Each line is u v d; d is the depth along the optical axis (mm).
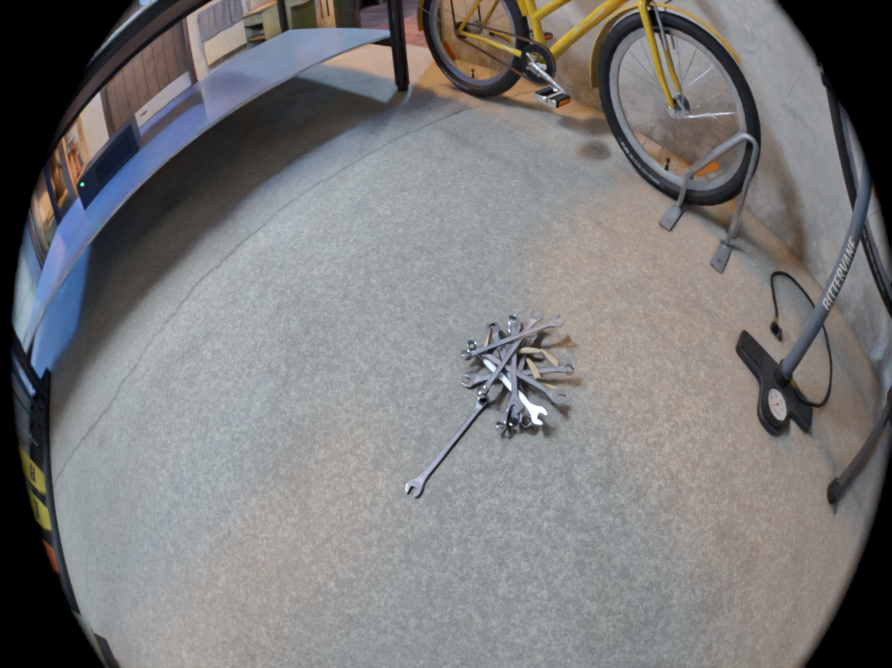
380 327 724
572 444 589
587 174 968
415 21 2195
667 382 632
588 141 1073
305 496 562
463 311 734
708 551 466
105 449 589
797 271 785
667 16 571
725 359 648
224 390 668
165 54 2007
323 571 500
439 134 1103
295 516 544
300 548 517
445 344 698
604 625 437
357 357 692
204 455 596
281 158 1126
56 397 669
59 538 404
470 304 742
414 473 579
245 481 573
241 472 581
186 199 1099
